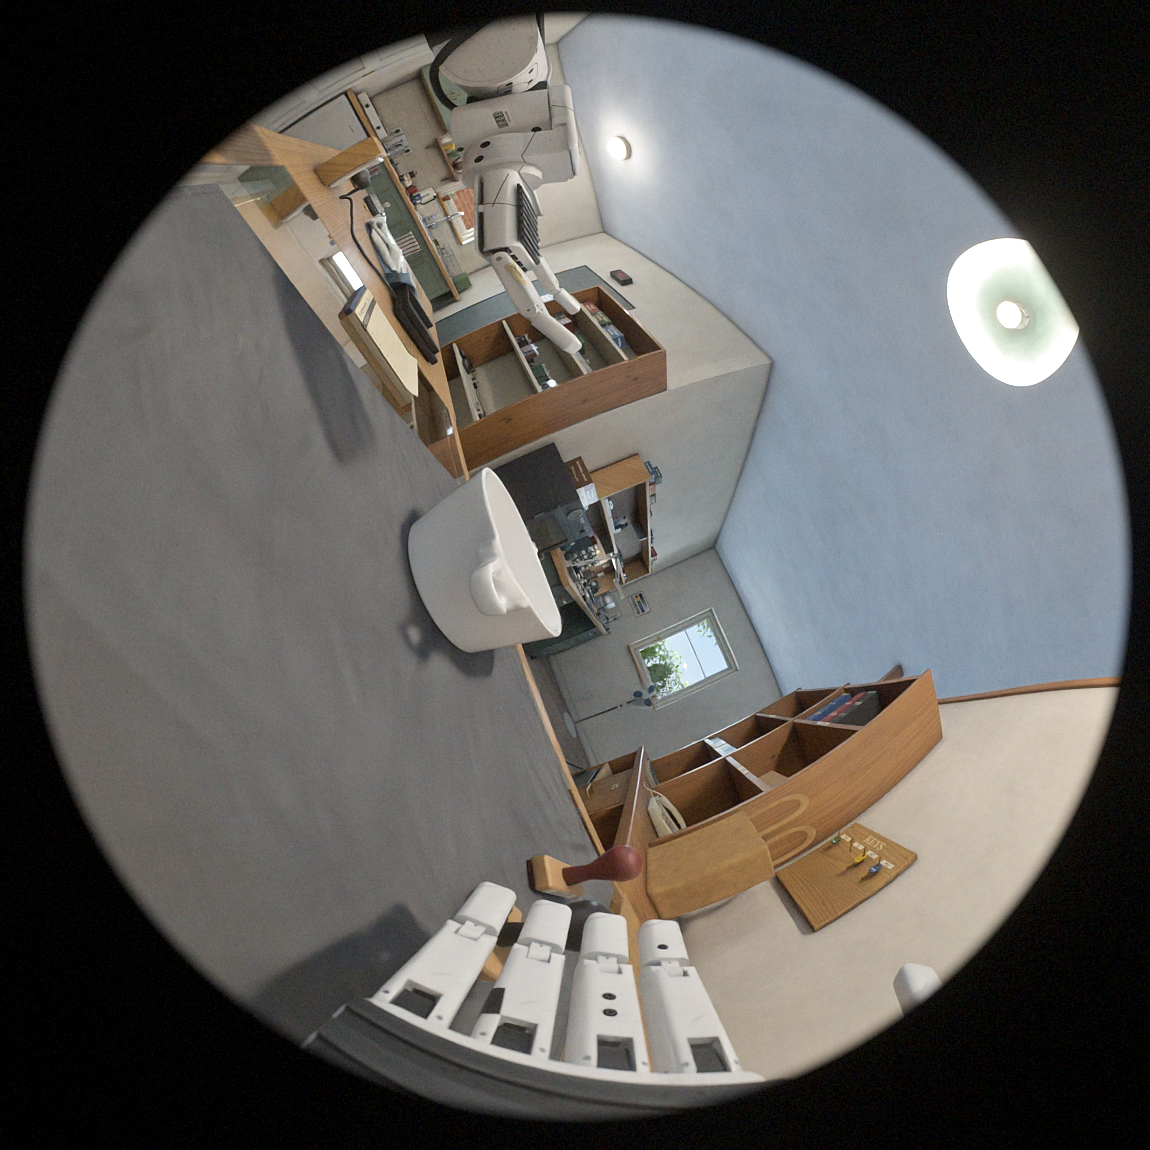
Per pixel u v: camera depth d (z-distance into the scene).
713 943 0.433
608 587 4.280
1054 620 0.376
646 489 2.515
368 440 0.264
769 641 4.207
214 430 0.093
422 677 0.221
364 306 0.293
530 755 0.333
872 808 0.620
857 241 0.671
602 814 0.959
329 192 0.200
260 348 0.127
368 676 0.168
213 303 0.073
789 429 2.189
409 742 0.175
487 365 2.290
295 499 0.154
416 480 0.346
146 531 0.051
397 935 0.074
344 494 0.207
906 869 0.281
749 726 1.878
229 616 0.090
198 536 0.081
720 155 0.841
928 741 0.636
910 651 1.561
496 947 0.098
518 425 1.865
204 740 0.056
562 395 1.780
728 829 0.633
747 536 3.772
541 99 0.084
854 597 2.135
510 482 2.007
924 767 0.579
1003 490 0.597
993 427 0.546
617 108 0.904
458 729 0.233
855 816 0.639
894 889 0.255
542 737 0.392
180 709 0.051
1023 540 0.529
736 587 4.779
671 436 2.421
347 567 0.187
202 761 0.050
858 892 0.319
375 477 0.260
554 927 0.075
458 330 2.571
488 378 2.241
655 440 2.406
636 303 2.308
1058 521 0.328
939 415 0.851
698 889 0.490
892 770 0.652
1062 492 0.288
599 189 2.211
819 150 0.396
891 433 1.245
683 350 2.077
